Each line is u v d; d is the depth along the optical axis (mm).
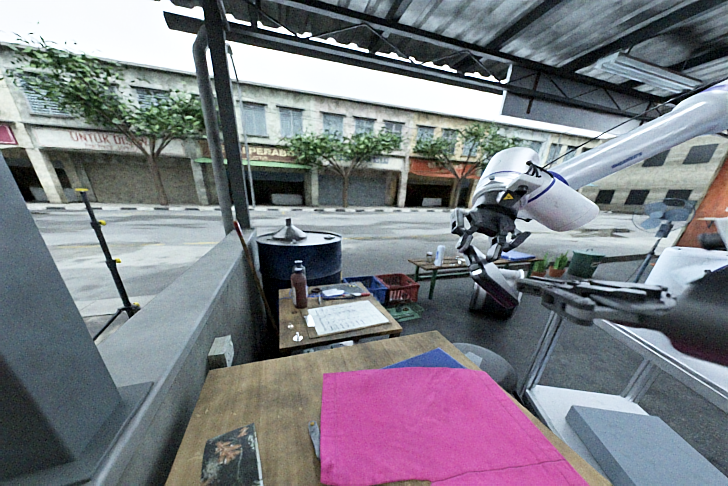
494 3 1628
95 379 292
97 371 296
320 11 1545
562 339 1745
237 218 1820
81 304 2051
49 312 243
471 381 490
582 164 581
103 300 2135
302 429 385
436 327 1855
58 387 246
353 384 473
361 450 354
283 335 840
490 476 324
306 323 915
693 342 155
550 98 2299
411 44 2027
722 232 152
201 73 1527
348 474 321
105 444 274
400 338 637
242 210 1809
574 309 193
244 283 1210
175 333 498
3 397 211
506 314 1881
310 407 424
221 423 390
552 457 351
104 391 304
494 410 426
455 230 399
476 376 504
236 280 1021
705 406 1204
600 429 857
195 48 1478
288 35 1523
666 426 876
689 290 164
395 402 435
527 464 341
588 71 2401
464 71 2280
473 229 389
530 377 1115
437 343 620
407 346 604
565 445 372
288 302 1091
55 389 243
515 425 399
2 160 213
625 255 4542
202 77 1536
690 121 528
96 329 1700
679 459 765
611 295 203
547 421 978
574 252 3193
